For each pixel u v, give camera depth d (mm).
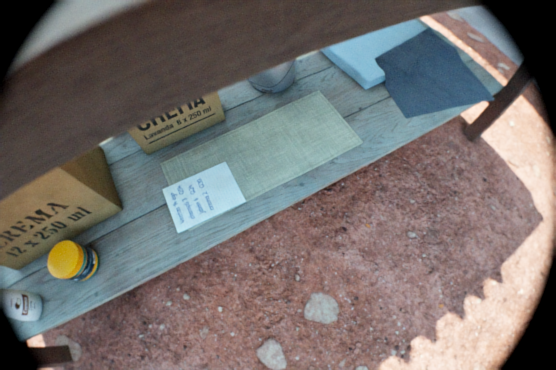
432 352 643
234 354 671
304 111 700
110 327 705
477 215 799
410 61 731
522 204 806
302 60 790
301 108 705
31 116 115
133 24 109
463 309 684
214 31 133
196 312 719
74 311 505
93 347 680
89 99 127
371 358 648
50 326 490
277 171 625
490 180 850
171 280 758
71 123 132
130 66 125
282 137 667
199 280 757
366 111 694
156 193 615
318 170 623
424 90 720
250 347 678
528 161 879
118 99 137
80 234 579
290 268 762
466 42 1185
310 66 776
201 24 126
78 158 496
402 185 856
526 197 815
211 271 768
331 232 801
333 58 774
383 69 715
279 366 649
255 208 589
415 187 852
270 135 671
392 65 723
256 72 172
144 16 108
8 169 129
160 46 125
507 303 675
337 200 844
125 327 704
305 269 759
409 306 699
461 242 766
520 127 948
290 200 593
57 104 119
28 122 117
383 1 168
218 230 570
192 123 648
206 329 697
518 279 702
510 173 860
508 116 973
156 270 539
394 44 772
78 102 125
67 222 521
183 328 702
